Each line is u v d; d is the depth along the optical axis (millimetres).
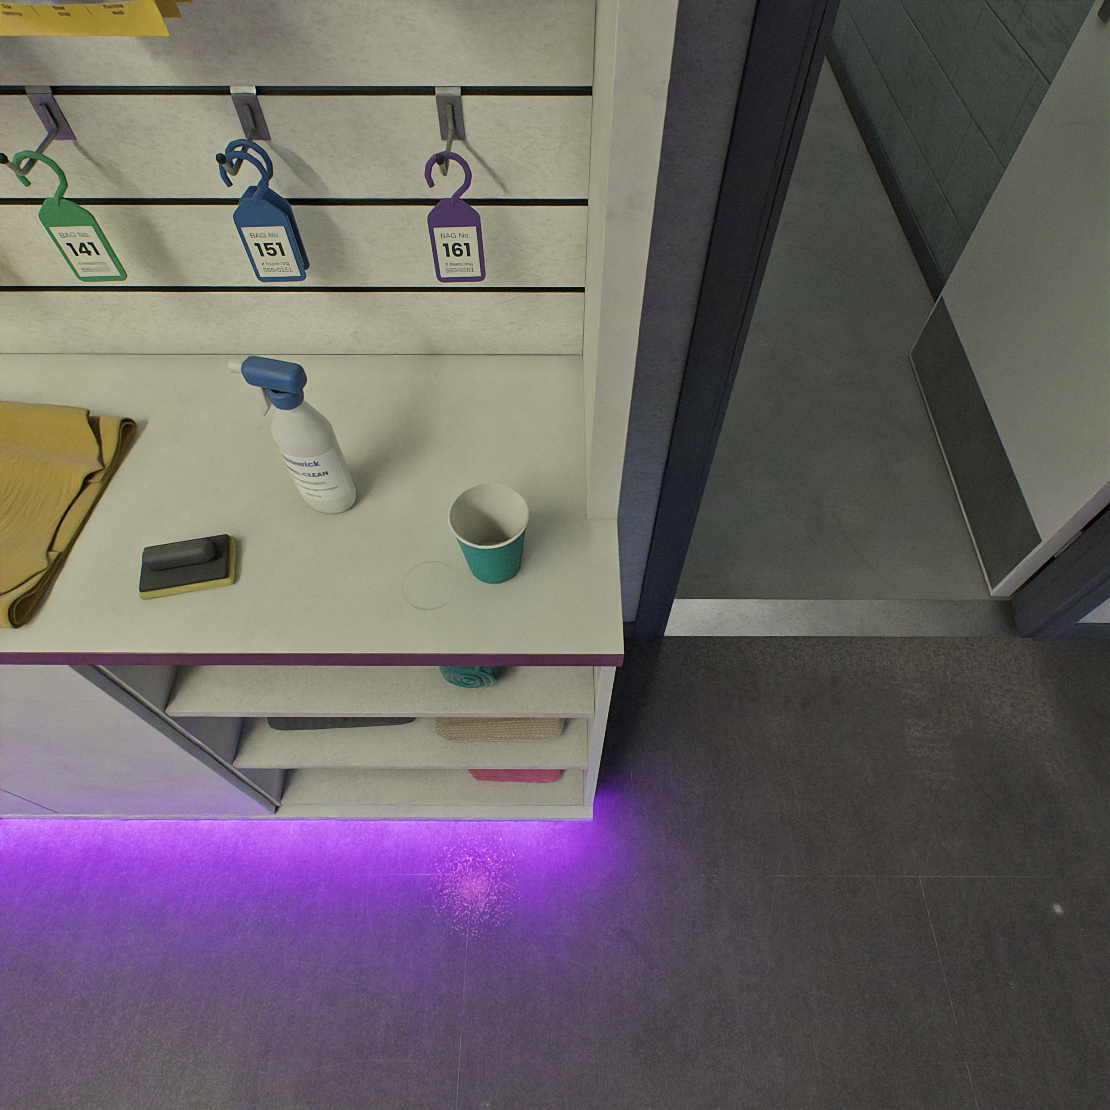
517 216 819
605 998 1341
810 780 1561
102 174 779
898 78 2724
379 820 1516
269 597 778
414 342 972
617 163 488
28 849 1485
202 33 668
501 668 1016
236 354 990
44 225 755
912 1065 1285
